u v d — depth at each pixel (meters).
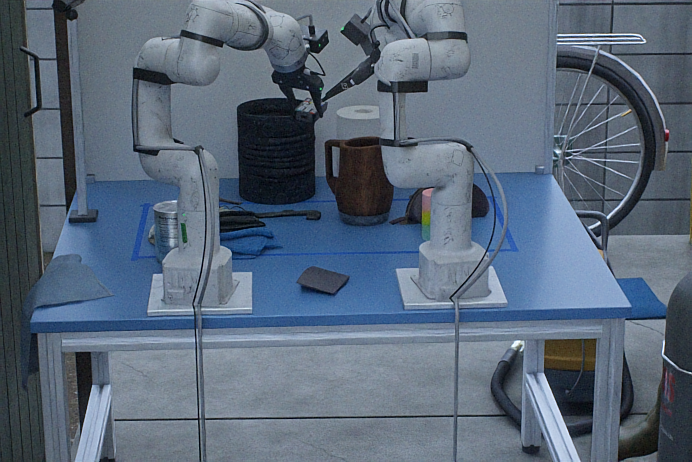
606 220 4.624
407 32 3.172
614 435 3.186
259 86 3.833
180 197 3.066
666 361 3.508
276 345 3.086
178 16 3.769
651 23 6.387
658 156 5.431
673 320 3.451
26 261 3.777
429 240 3.196
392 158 3.035
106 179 3.884
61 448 3.129
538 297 3.139
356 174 3.515
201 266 2.973
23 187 3.741
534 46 3.839
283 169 3.674
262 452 4.134
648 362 4.666
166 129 3.115
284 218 3.608
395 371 4.614
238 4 3.063
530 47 3.839
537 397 3.908
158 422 4.304
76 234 3.510
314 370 4.623
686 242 5.657
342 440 4.197
